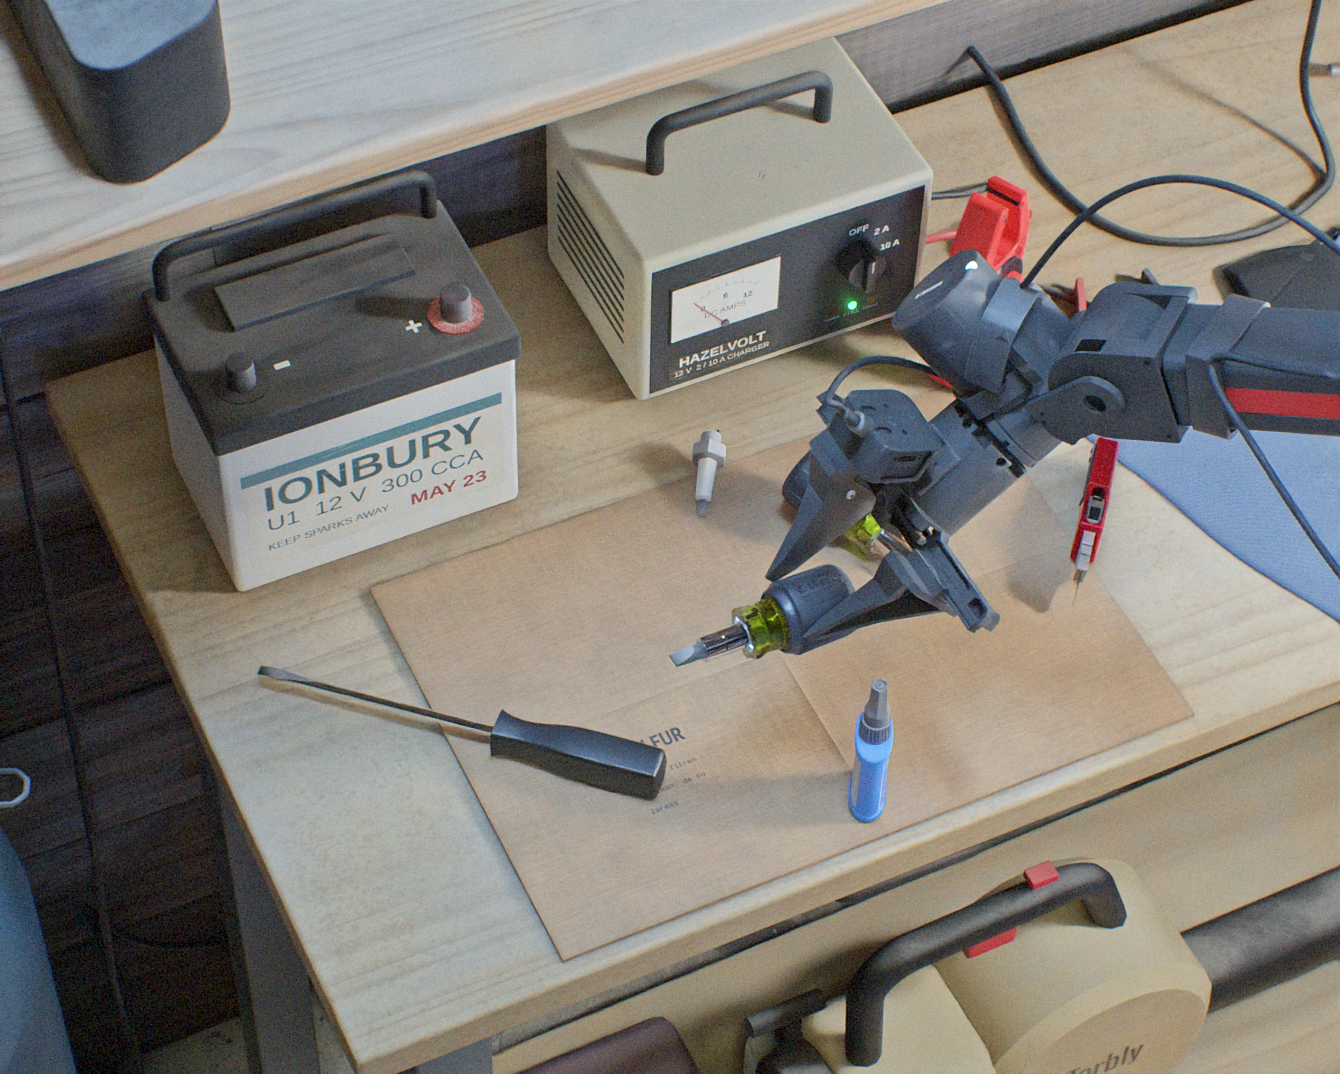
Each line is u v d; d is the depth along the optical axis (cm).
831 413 181.8
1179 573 200.2
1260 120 226.9
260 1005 255.9
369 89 159.4
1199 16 239.3
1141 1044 258.8
